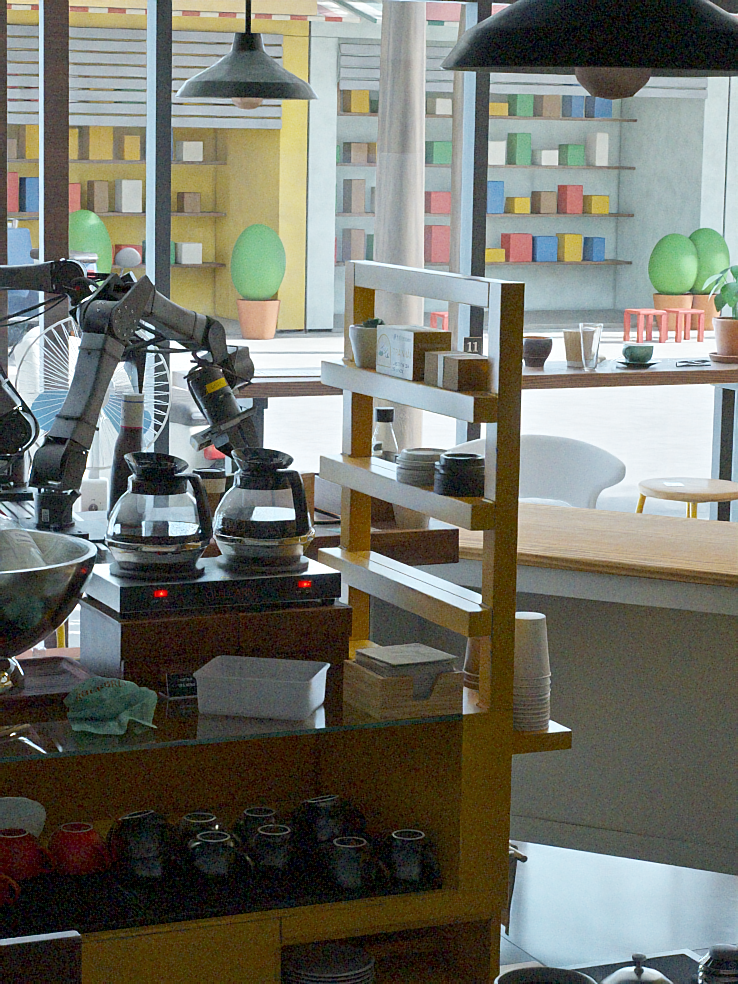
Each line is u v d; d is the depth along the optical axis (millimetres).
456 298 3675
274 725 4093
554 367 7445
